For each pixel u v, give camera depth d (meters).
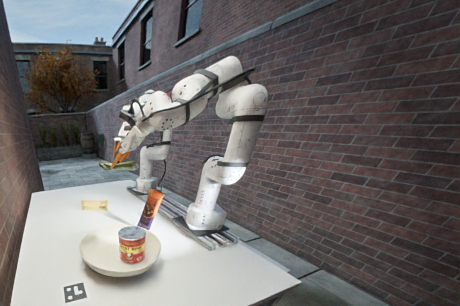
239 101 0.434
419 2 0.781
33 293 0.525
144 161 1.067
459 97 0.753
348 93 1.108
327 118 1.240
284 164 1.587
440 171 0.850
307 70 1.274
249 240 1.902
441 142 0.829
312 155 1.378
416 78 0.853
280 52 1.400
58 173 5.428
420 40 0.811
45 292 0.526
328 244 1.395
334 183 1.287
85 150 7.612
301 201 1.522
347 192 1.228
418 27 0.805
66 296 0.510
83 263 0.633
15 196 0.994
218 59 1.932
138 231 0.578
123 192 1.283
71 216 0.976
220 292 0.490
